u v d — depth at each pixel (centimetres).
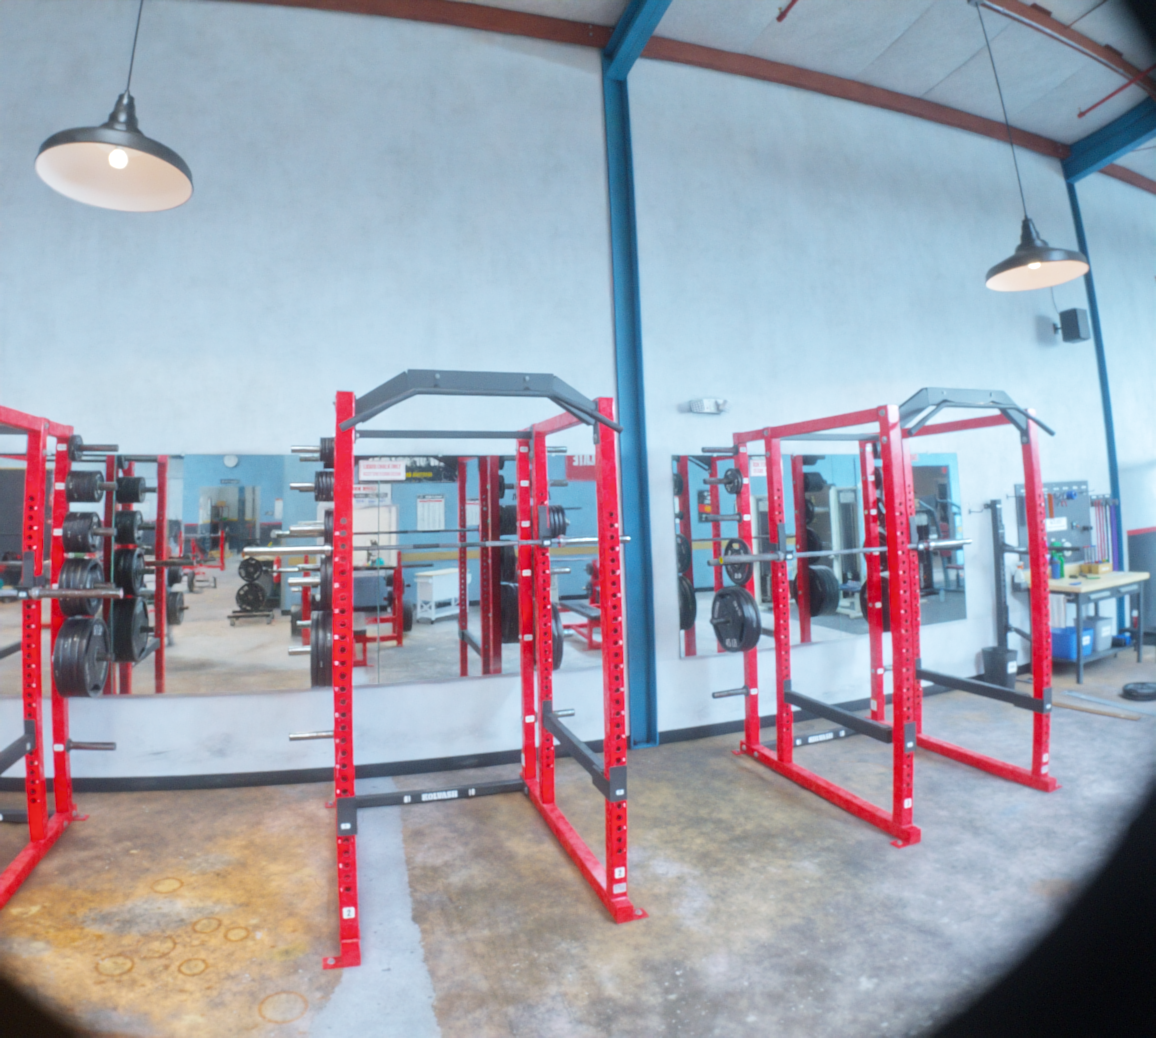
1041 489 358.9
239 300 440.9
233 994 211.3
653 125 540.6
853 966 216.3
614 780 273.0
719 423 519.5
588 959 237.3
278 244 452.1
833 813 346.3
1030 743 407.3
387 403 259.4
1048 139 667.2
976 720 467.2
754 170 560.6
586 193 516.4
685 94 553.3
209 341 432.8
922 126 624.6
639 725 479.8
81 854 302.4
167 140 441.6
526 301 492.2
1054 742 401.3
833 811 348.7
